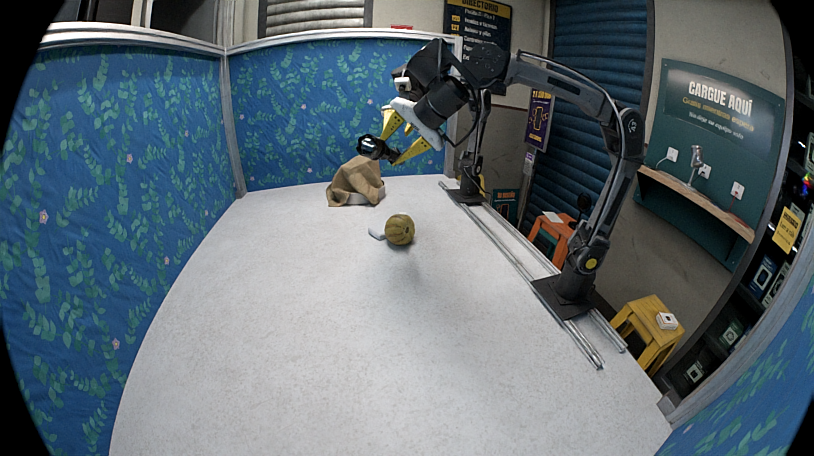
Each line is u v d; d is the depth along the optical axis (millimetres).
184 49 429
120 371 222
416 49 966
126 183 321
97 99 158
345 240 755
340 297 552
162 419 215
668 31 514
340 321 493
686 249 765
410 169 1296
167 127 467
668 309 866
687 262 760
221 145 856
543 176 1867
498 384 382
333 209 937
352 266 650
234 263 623
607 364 388
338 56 899
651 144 864
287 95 927
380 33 858
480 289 594
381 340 461
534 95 1459
